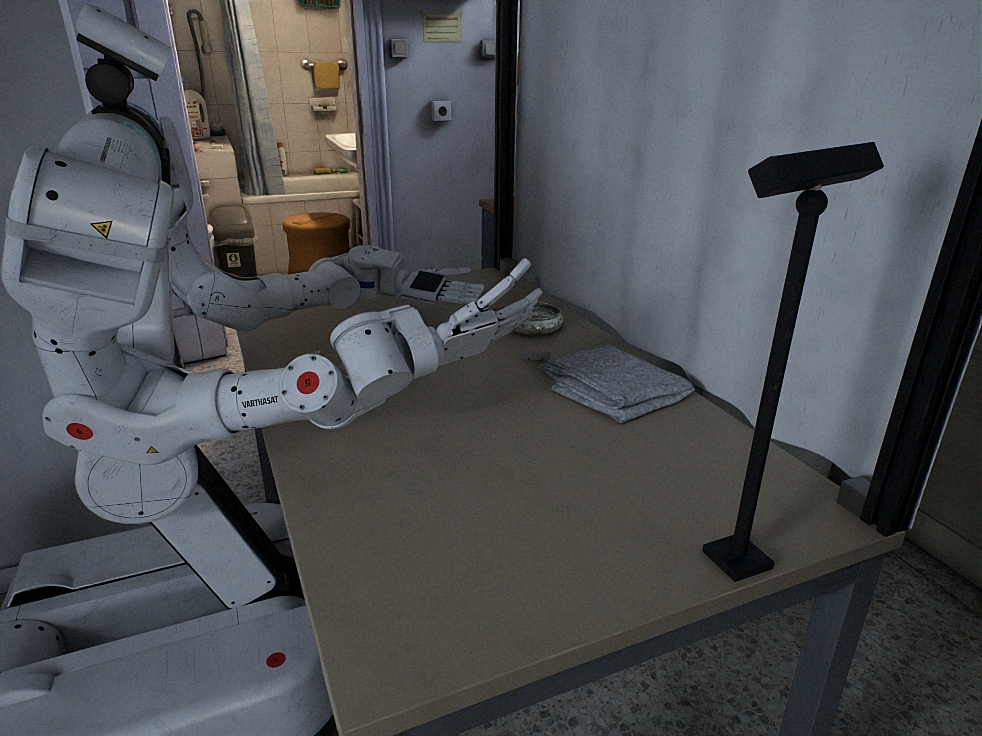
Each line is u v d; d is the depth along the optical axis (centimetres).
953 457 175.5
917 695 151.1
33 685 105.0
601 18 137.7
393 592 79.0
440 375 130.3
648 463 103.7
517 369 133.0
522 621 75.3
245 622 118.0
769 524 91.0
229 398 86.7
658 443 108.9
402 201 319.2
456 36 298.9
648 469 102.3
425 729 69.1
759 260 109.4
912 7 81.4
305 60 437.0
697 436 111.0
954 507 177.4
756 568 81.8
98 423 84.0
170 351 97.9
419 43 294.6
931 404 80.8
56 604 121.9
